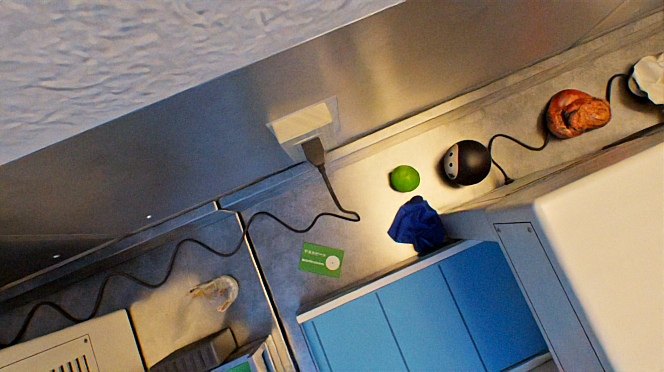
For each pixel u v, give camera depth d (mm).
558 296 314
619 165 298
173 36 208
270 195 664
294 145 424
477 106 679
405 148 710
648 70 703
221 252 685
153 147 331
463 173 625
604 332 277
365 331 574
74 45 185
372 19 278
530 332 570
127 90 237
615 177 295
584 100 687
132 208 475
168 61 227
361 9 261
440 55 412
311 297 670
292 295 671
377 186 700
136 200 451
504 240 379
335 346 571
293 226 691
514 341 568
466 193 695
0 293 583
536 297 359
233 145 410
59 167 294
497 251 589
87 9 168
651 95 692
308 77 327
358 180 702
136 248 615
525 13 398
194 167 425
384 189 698
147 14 185
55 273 586
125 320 655
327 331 575
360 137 631
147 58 216
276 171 612
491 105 720
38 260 523
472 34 392
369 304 580
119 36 191
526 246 335
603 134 708
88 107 237
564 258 287
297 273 677
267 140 442
